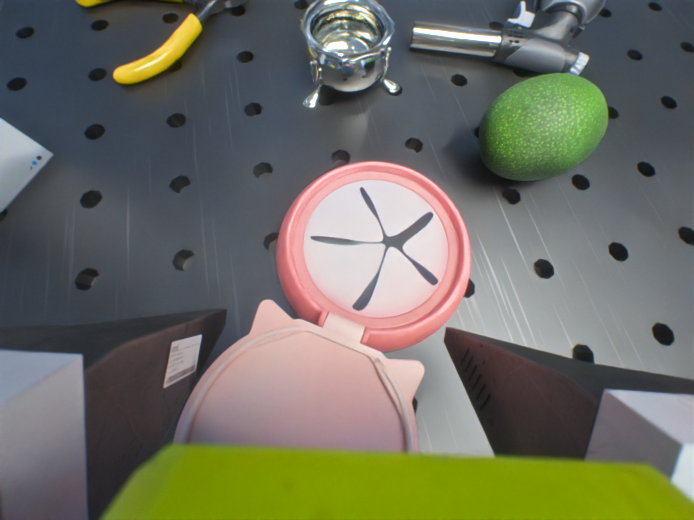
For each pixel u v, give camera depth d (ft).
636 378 0.192
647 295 0.561
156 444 0.211
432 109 0.684
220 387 0.284
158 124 0.635
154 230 0.557
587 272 0.571
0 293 0.507
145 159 0.605
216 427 0.273
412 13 0.788
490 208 0.606
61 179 0.582
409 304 0.347
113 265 0.532
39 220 0.552
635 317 0.546
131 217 0.563
